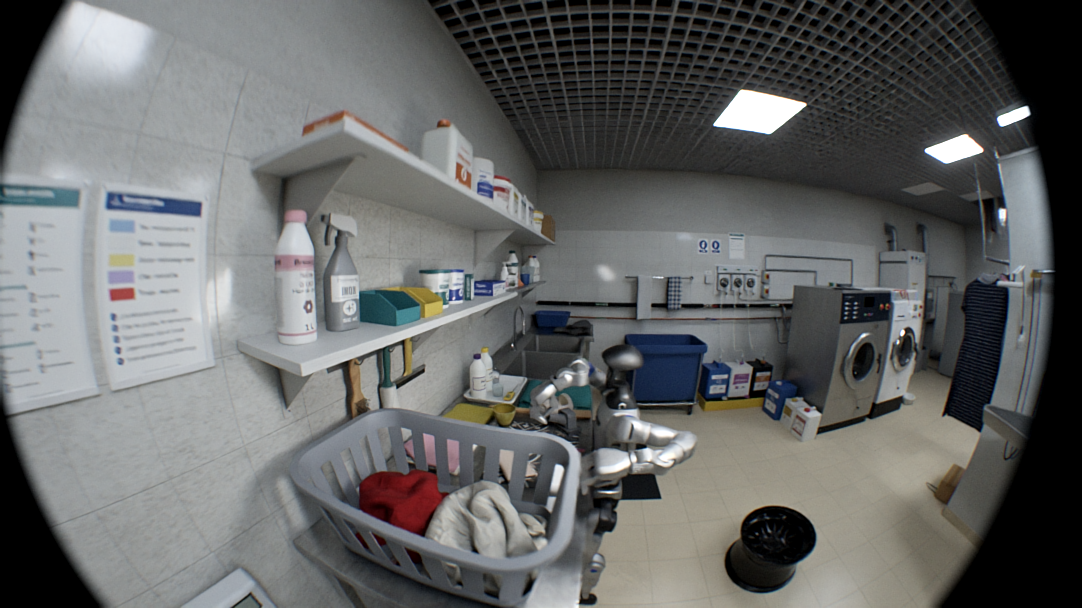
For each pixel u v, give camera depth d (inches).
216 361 14.46
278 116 18.72
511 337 90.45
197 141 11.73
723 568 33.26
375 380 34.29
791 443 68.59
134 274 8.02
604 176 133.87
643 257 131.27
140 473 5.40
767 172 105.56
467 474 27.69
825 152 70.57
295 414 21.62
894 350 54.29
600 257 135.94
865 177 74.01
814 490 43.18
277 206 20.49
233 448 14.24
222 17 9.41
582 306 138.67
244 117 15.33
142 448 6.37
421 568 17.42
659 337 128.06
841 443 55.75
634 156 115.84
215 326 14.72
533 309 137.55
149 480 5.89
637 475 73.59
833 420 64.53
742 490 55.84
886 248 90.55
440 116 48.36
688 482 65.95
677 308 124.23
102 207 5.06
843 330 64.54
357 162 19.95
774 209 113.53
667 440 28.02
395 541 12.82
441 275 38.61
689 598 28.81
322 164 19.10
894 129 35.63
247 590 7.53
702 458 75.96
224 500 11.58
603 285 136.07
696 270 125.43
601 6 38.80
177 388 10.66
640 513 57.51
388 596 13.59
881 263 91.09
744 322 119.89
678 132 86.46
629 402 34.83
